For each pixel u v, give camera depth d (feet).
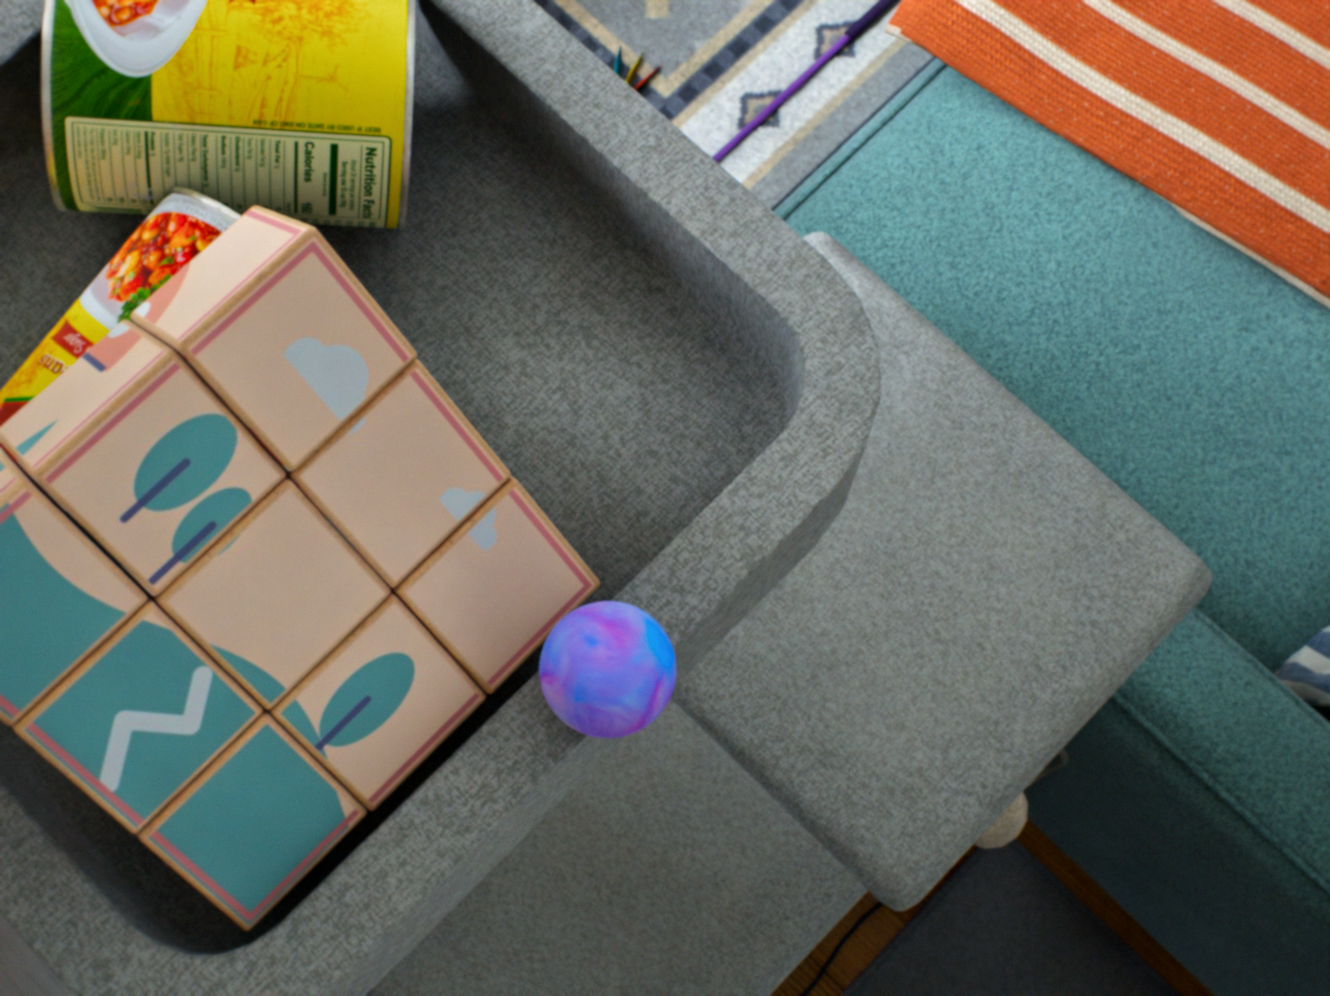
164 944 1.562
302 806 1.557
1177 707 3.520
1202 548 4.165
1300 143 4.392
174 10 1.638
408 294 1.855
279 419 1.451
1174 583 2.503
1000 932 5.287
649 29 6.161
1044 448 2.561
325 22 1.661
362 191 1.709
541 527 1.606
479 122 1.910
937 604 2.499
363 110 1.662
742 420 1.811
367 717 1.568
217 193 1.698
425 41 1.905
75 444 1.376
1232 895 3.744
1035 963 5.261
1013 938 5.282
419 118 1.913
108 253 1.871
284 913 1.674
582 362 1.831
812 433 1.651
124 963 1.519
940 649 2.479
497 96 1.856
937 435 2.568
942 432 2.569
